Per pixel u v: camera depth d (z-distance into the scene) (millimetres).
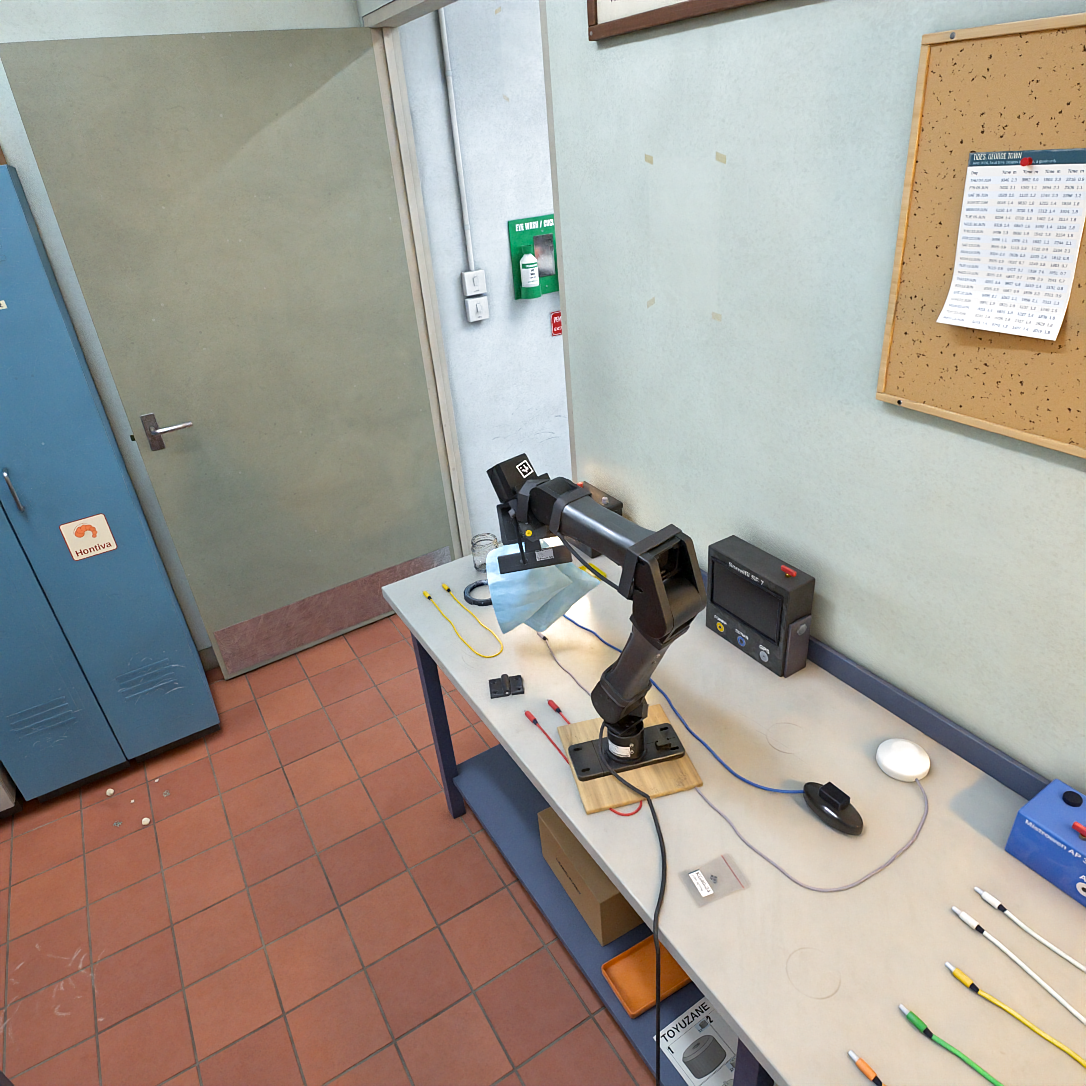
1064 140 791
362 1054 1593
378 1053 1593
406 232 2560
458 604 1695
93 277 2080
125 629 2182
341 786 2287
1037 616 1012
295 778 2330
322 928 1868
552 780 1216
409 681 2707
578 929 1646
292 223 2312
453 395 2967
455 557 3203
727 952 938
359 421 2685
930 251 965
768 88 1111
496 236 2804
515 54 2576
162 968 1801
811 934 948
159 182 2079
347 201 2376
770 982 900
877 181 1011
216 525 2544
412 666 2782
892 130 969
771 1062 821
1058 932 917
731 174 1228
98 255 2067
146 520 2509
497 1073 1540
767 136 1142
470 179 2667
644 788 1173
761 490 1413
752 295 1276
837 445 1222
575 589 1421
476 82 2545
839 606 1333
